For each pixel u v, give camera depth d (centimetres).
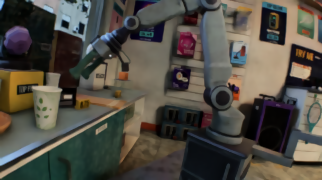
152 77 201.4
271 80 184.6
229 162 43.9
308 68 174.9
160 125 206.0
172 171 64.9
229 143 46.6
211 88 47.9
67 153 43.9
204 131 56.6
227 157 44.4
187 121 185.7
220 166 45.6
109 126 74.0
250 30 180.2
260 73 185.5
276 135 154.8
